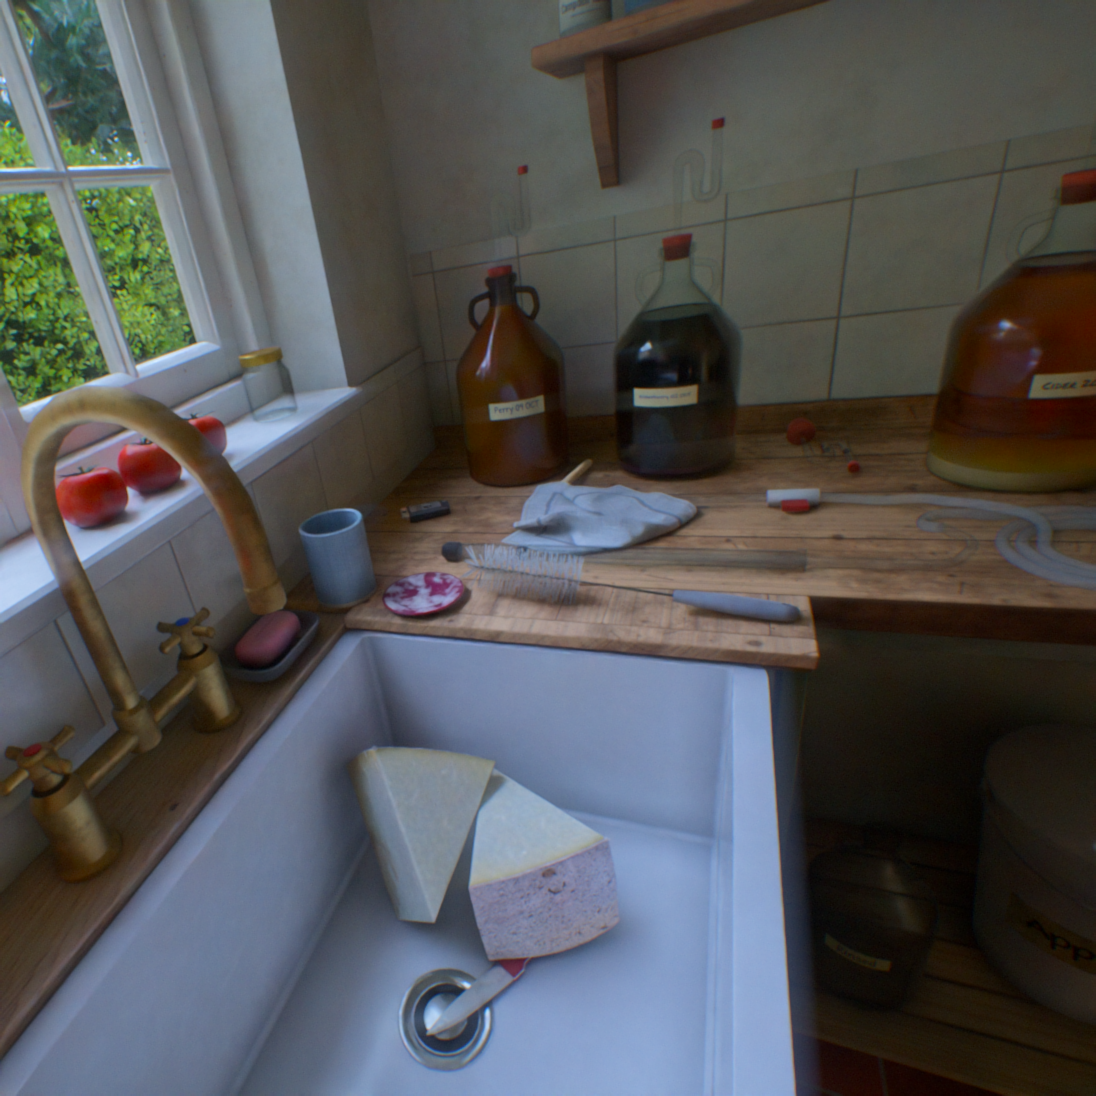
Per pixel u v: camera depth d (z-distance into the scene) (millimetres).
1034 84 785
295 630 774
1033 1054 967
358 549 805
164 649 622
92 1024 464
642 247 1020
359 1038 624
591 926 645
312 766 709
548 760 778
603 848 622
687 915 666
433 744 846
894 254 904
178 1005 540
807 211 920
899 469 871
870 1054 1078
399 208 1147
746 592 698
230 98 883
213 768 628
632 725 705
